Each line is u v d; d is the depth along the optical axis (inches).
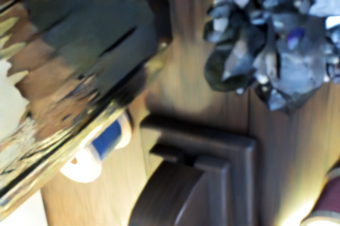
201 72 10.65
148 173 12.38
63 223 15.88
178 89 11.18
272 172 10.88
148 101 11.80
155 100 11.68
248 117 10.60
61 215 15.73
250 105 10.39
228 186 10.98
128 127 12.32
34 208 15.58
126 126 12.31
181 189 10.77
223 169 10.73
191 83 10.92
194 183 10.76
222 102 10.73
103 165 13.66
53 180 15.11
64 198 15.25
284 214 11.23
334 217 9.00
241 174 10.89
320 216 9.14
